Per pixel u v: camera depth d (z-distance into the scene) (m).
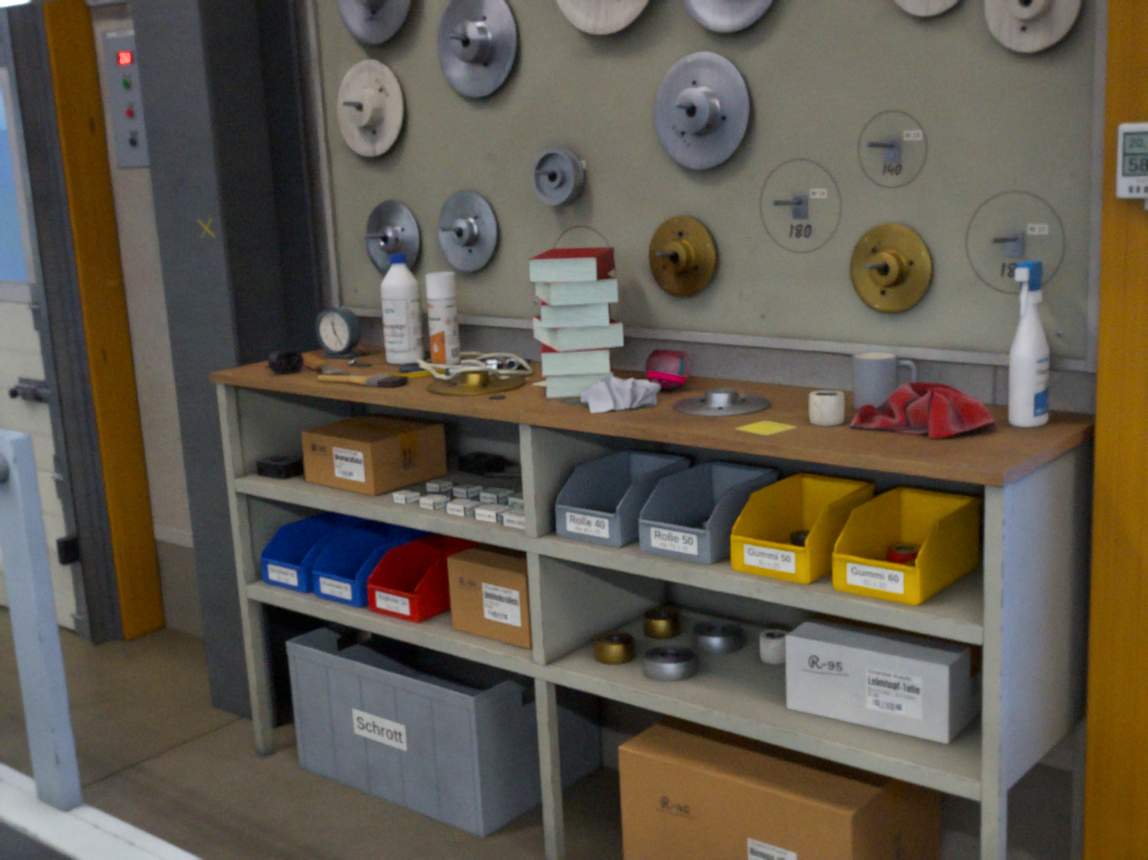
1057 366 2.413
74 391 4.154
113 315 4.177
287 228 3.623
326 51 3.401
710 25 2.692
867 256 2.598
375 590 3.143
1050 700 2.391
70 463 4.171
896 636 2.489
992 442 2.280
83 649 4.278
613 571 2.951
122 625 4.323
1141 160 2.147
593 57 2.909
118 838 1.594
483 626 2.969
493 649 2.909
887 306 2.586
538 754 3.158
